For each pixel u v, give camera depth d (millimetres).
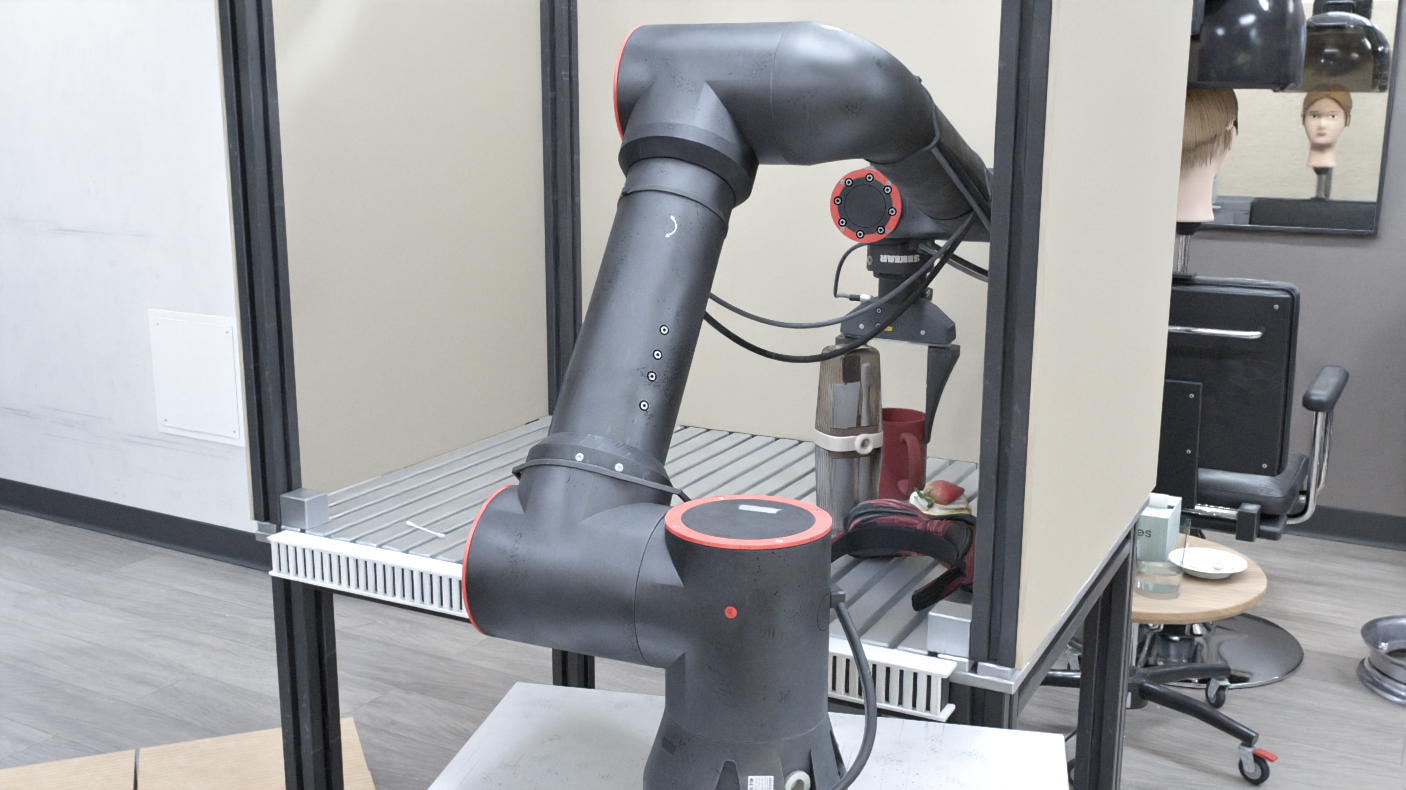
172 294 3834
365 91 1663
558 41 1959
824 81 1073
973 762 1051
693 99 1097
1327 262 4001
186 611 3541
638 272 1058
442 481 1733
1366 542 4082
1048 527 1201
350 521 1570
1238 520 2977
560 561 963
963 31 1727
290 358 1542
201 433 3877
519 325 2001
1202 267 4176
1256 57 2637
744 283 1938
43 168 4012
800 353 1917
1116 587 1708
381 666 3203
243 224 1494
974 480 1743
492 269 1928
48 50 3904
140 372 3964
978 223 1415
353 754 2556
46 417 4224
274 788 2430
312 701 1603
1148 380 1590
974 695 1214
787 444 1921
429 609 1429
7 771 2489
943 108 1757
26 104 3996
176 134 3708
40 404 4227
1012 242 1111
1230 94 2784
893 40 1771
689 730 942
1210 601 1904
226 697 3037
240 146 1478
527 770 1037
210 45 3583
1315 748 2810
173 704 3001
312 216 1606
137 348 3951
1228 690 3084
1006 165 1092
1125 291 1408
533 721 1118
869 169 1460
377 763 2739
